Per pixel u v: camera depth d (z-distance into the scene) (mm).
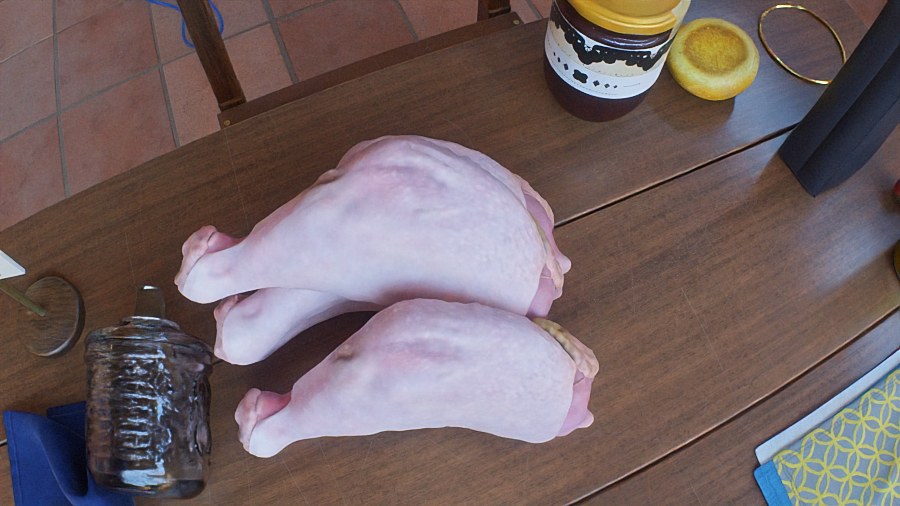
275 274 343
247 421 365
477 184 334
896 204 483
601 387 418
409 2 1506
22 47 1448
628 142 492
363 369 332
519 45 524
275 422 367
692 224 467
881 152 503
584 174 479
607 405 414
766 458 398
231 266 348
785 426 409
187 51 1438
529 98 504
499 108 499
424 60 514
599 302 441
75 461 362
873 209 480
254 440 367
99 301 426
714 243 462
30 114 1363
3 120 1355
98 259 438
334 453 395
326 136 484
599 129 495
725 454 402
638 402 415
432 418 351
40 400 394
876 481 387
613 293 444
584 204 470
